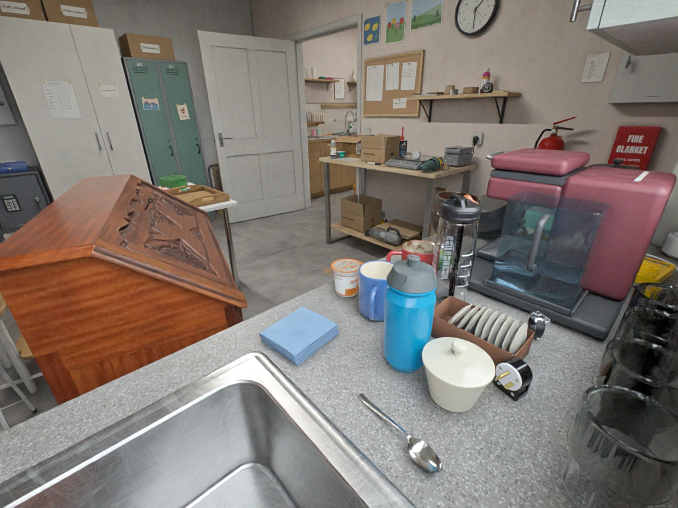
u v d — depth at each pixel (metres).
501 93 2.056
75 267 0.733
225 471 0.516
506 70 2.190
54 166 2.933
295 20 3.585
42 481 0.355
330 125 5.530
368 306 0.607
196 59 3.886
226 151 3.663
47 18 2.745
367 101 3.127
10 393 1.600
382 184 3.306
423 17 2.506
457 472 0.359
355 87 5.670
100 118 3.054
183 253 1.010
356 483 0.348
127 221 0.957
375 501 0.331
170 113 3.434
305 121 4.150
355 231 3.085
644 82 1.658
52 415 0.436
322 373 0.497
